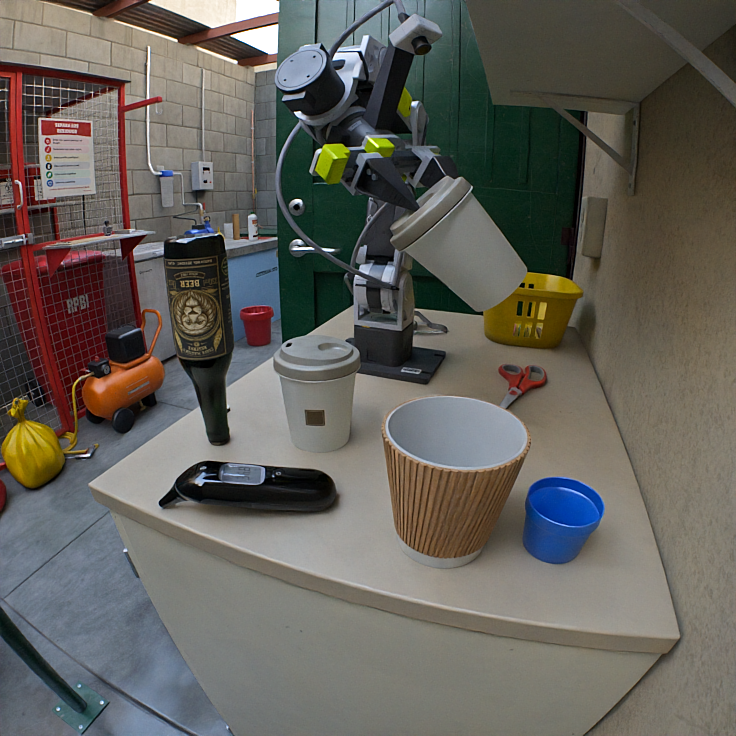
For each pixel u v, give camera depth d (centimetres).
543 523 28.0
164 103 296.3
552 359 71.3
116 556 122.8
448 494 25.0
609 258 66.0
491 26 30.9
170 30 284.7
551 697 28.0
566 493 32.3
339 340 45.3
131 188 288.9
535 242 107.7
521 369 64.0
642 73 35.6
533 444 45.9
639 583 26.4
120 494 35.3
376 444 46.0
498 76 46.1
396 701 34.9
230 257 307.2
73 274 192.0
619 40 28.8
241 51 364.0
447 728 34.9
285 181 110.7
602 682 25.6
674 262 36.9
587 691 26.5
